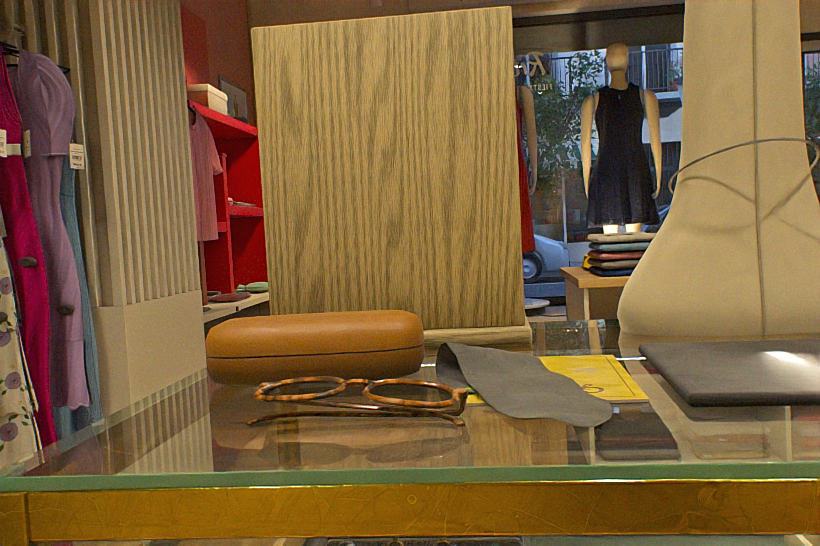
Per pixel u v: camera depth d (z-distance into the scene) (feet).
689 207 2.354
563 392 1.580
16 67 7.109
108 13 7.826
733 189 2.292
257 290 13.838
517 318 2.362
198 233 10.762
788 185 2.280
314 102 2.385
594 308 10.504
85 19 7.761
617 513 1.155
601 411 1.410
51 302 7.143
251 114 18.164
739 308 2.283
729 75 2.271
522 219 16.593
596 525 1.160
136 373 8.012
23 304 6.611
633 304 2.423
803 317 2.265
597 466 1.154
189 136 9.746
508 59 2.313
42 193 7.074
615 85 16.521
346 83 2.370
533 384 1.644
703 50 2.304
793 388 1.454
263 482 1.212
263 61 2.394
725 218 2.301
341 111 2.378
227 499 1.220
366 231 2.394
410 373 1.882
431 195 2.365
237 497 1.218
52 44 7.703
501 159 2.335
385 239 2.390
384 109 2.363
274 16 18.185
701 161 2.330
